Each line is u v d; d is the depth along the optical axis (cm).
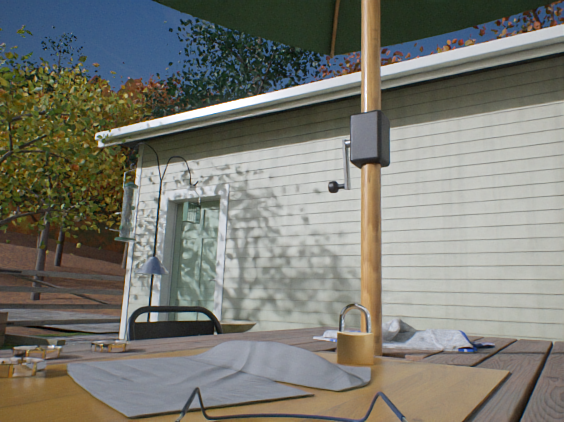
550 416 38.1
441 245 420.1
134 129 590.8
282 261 502.2
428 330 101.7
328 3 187.8
